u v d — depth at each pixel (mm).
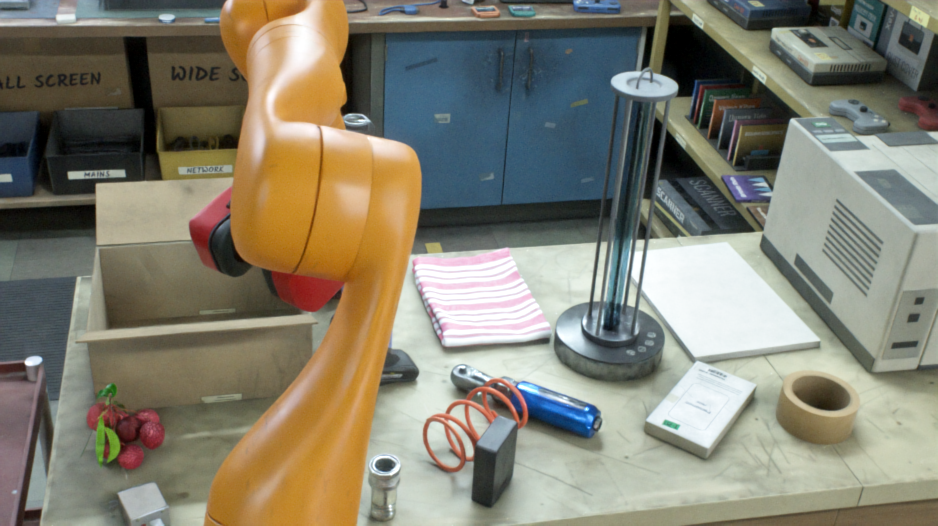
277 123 646
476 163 3640
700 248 1878
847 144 1707
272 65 772
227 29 901
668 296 1744
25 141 3728
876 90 2721
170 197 1610
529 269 1813
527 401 1465
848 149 1692
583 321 1611
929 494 1447
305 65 773
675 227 3516
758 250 1907
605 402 1526
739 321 1695
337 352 657
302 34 820
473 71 3461
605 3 3456
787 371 1612
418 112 3496
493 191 3711
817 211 1722
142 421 1405
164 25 3153
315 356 676
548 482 1383
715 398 1515
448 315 1653
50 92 3694
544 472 1399
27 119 3692
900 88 2739
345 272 653
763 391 1568
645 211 3667
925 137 1835
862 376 1612
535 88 3539
